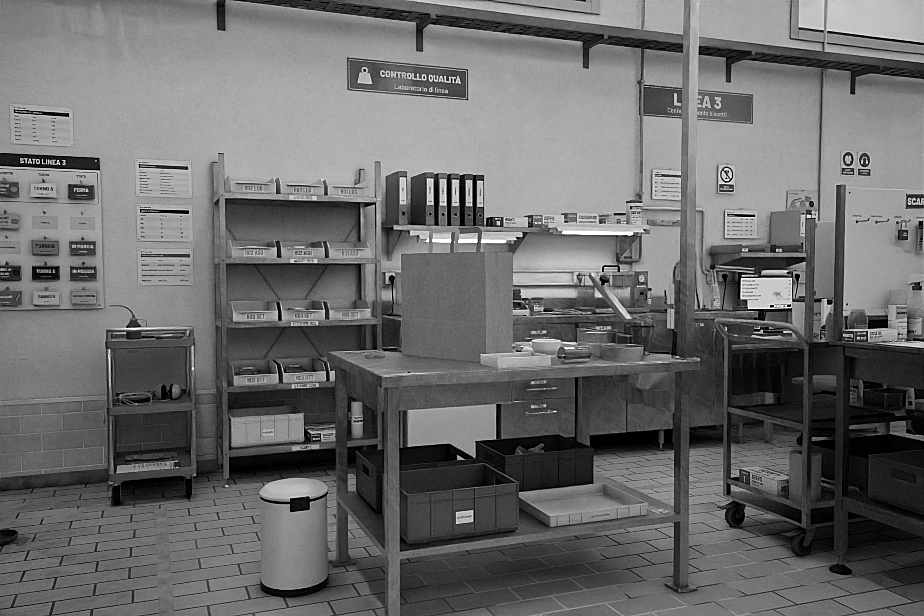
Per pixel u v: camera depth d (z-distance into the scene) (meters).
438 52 5.134
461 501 2.671
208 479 4.557
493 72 5.278
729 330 5.340
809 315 3.231
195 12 4.597
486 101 5.268
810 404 3.252
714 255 5.958
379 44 4.993
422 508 2.622
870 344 2.966
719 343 5.315
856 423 3.380
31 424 4.379
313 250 4.518
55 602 2.882
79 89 4.400
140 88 4.509
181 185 4.605
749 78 6.029
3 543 3.487
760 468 3.697
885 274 3.197
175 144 4.587
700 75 5.869
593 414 4.989
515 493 2.742
